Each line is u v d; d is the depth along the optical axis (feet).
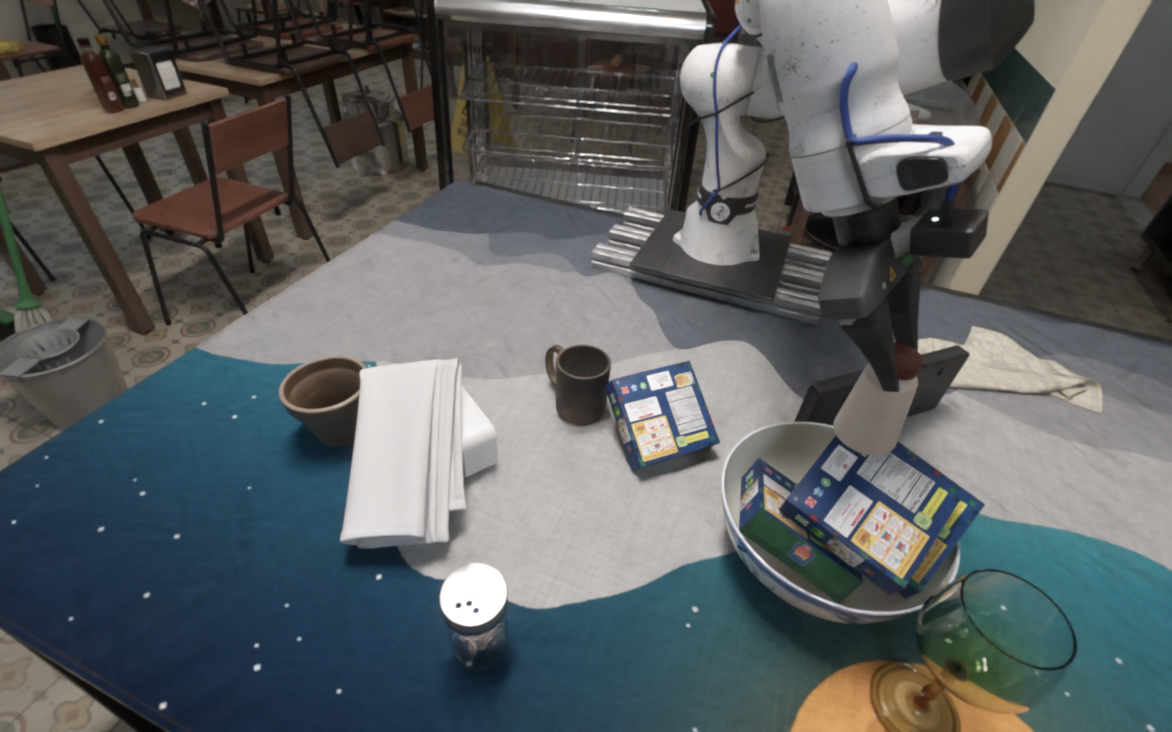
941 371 2.831
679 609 2.149
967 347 3.491
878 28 1.277
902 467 1.955
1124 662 2.086
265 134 6.036
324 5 17.957
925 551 1.808
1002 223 5.852
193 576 2.145
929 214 1.473
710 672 1.981
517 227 4.453
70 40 12.820
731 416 2.963
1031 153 5.420
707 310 3.707
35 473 2.460
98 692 3.036
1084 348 3.608
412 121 9.751
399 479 2.223
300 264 8.594
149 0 14.681
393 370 2.474
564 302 3.688
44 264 7.793
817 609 1.890
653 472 2.649
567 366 2.885
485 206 4.708
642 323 3.556
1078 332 3.745
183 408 2.797
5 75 10.630
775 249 4.081
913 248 1.454
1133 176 12.352
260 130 5.946
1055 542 2.472
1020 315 3.866
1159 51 11.030
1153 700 1.989
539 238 4.335
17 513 2.308
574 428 2.837
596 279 3.926
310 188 10.646
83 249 8.587
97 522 2.296
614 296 3.774
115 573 2.138
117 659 1.910
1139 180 12.354
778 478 2.278
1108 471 2.809
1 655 4.222
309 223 7.320
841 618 1.887
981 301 3.979
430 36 6.437
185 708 1.811
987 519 2.546
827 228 8.720
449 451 2.317
